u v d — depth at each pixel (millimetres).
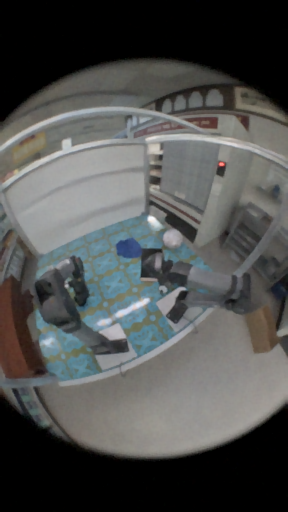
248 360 655
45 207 593
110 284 666
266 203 1102
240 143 190
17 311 462
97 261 780
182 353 902
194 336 1018
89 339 270
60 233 821
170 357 881
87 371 323
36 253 725
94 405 395
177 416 334
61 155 393
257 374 443
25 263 1623
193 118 611
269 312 919
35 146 914
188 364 809
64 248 873
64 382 237
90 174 647
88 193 750
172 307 560
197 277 313
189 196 1576
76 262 405
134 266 756
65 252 840
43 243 757
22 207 446
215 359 795
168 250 854
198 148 958
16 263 1271
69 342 411
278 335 656
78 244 902
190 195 1549
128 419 312
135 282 679
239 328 987
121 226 1060
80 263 456
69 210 747
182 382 668
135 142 582
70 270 341
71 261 370
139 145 640
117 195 907
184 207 1739
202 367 760
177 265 364
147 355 416
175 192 1783
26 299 758
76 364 336
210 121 509
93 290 633
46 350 336
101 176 708
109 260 787
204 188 1278
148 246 880
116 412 375
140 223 1091
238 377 539
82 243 910
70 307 218
